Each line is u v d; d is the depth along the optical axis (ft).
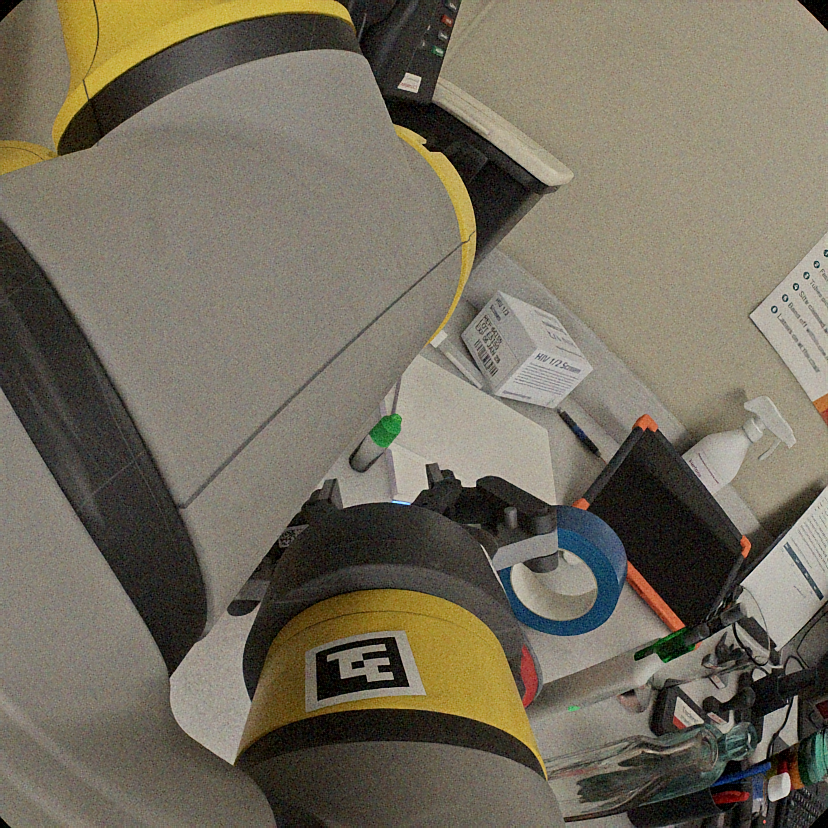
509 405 2.188
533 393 2.193
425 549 0.401
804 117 1.442
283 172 0.183
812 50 1.221
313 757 0.201
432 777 0.187
